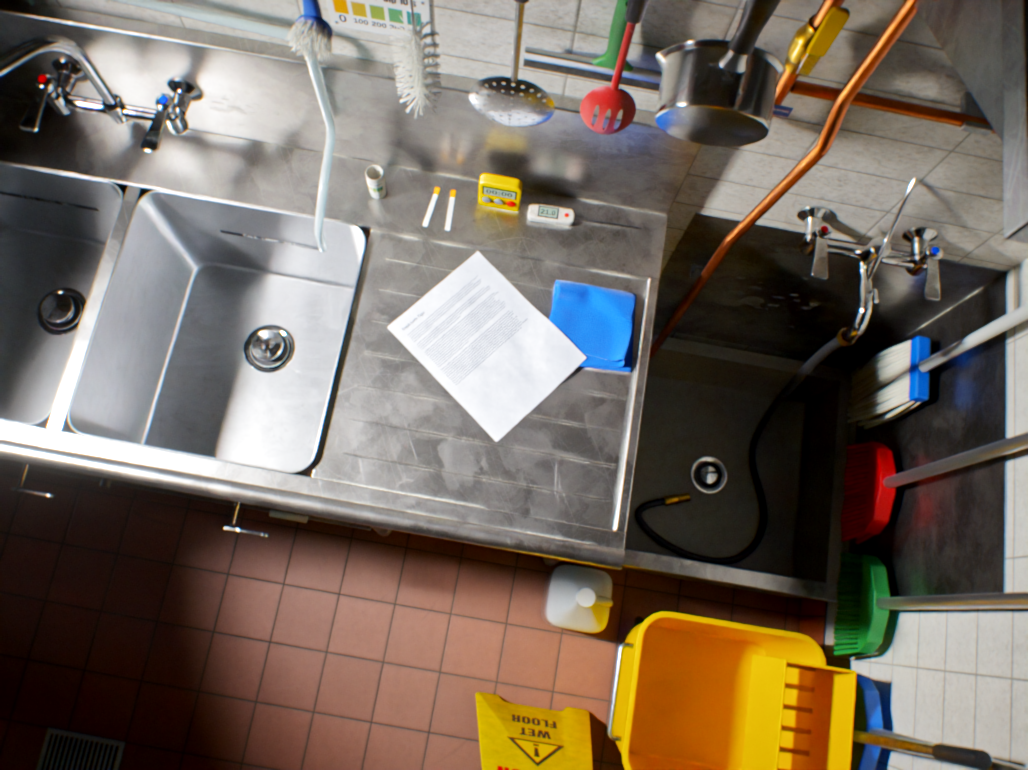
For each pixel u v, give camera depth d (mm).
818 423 2224
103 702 2050
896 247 1536
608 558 1325
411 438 1380
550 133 1320
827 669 1757
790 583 1989
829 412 2166
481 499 1361
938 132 1197
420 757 2065
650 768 1885
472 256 1472
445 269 1463
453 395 1404
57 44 1165
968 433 1579
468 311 1445
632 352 1443
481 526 1331
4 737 2013
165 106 1297
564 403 1413
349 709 2084
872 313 1823
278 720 2067
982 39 714
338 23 1186
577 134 1310
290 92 1328
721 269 1743
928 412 1746
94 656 2077
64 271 1715
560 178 1448
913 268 1454
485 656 2140
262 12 1193
